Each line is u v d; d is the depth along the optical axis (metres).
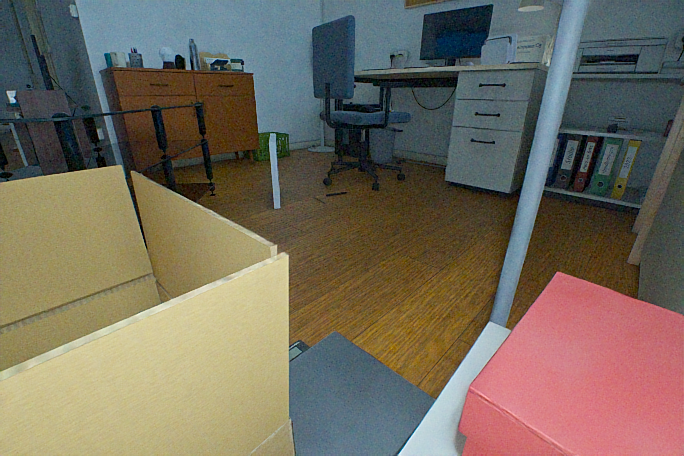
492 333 0.324
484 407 0.148
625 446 0.122
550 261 1.148
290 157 3.016
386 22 2.743
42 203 0.340
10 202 0.320
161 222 0.342
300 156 3.067
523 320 0.196
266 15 2.791
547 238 1.336
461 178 1.983
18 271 0.333
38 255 0.344
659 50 1.384
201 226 0.262
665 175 0.998
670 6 1.565
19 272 0.334
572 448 0.123
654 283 0.681
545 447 0.129
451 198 1.849
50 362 0.102
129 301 0.425
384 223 1.482
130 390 0.129
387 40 2.788
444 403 0.249
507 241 1.306
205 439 0.178
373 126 1.957
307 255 1.183
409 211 1.637
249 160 2.874
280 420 0.236
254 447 0.222
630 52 1.456
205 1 2.402
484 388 0.150
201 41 2.467
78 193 0.363
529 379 0.155
